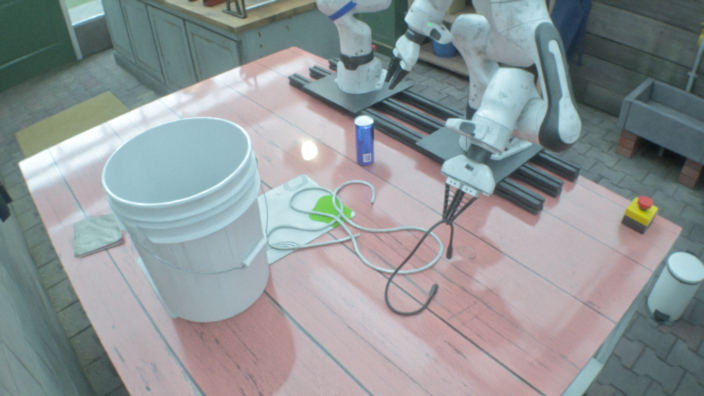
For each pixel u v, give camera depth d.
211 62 2.824
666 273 1.897
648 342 1.906
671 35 2.739
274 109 1.800
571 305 1.053
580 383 1.558
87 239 1.282
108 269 1.203
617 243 1.191
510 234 1.239
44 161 1.626
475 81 1.322
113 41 4.307
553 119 0.928
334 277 1.157
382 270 1.160
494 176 1.353
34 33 4.296
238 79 2.023
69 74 4.455
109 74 4.347
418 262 1.182
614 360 1.859
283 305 1.099
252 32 2.484
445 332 1.022
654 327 1.964
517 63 1.222
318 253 1.221
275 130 1.684
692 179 2.638
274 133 1.669
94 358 1.977
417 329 1.032
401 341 1.011
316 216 1.324
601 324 1.006
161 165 1.088
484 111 0.989
